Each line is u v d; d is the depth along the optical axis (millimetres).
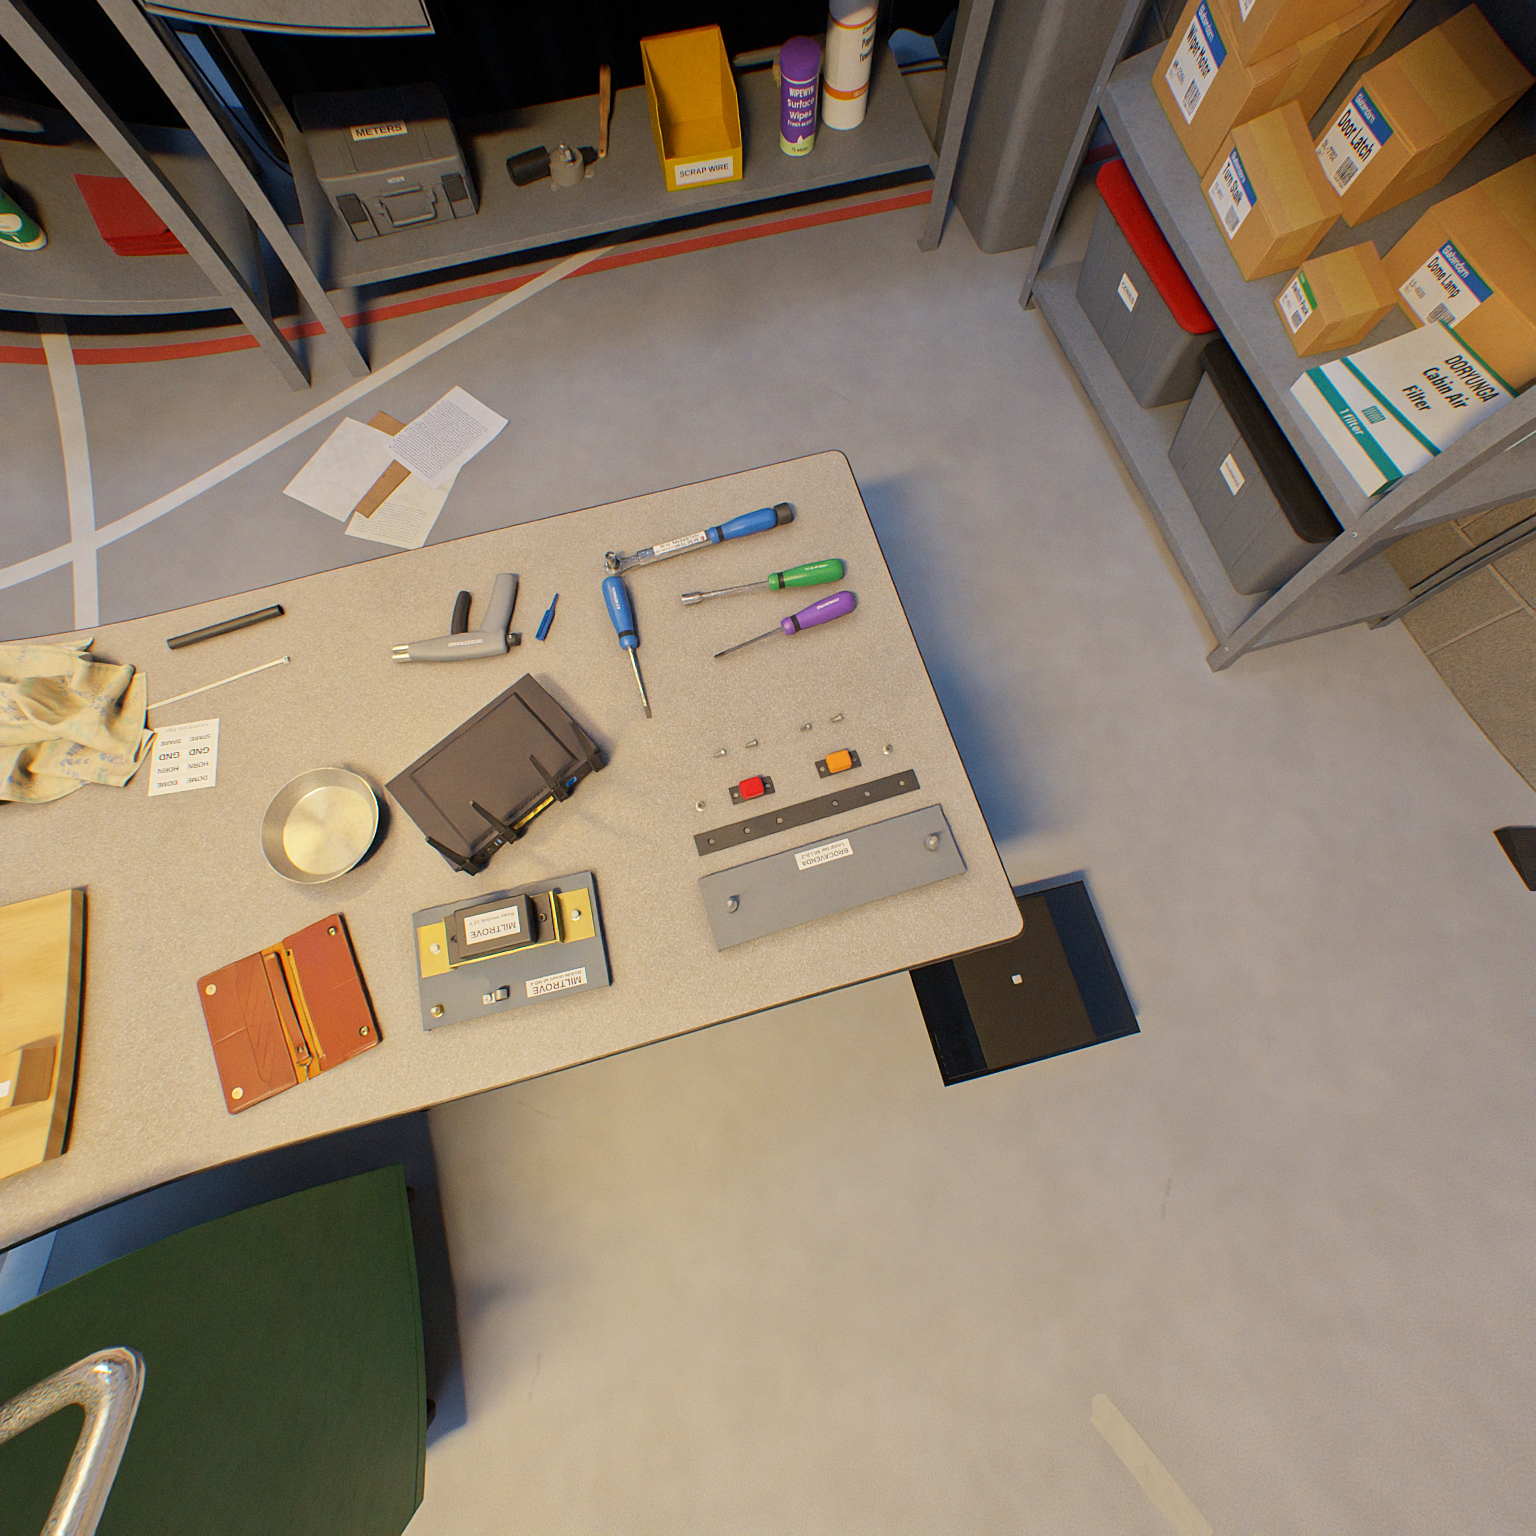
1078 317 2158
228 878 1027
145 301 2082
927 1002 1555
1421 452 1417
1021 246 2374
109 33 2348
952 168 2164
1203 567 1894
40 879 1031
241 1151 920
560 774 1017
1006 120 2078
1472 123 1565
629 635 1106
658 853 1029
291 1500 1037
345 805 1045
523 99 2470
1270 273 1609
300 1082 943
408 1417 1270
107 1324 833
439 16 2308
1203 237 1654
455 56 2373
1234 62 1623
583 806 1052
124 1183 914
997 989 1559
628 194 2201
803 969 978
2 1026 951
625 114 2308
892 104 2301
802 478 1218
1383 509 1373
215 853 1039
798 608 1145
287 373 2188
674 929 996
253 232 2179
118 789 1070
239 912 1013
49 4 2291
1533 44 1693
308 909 1013
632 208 2182
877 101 2306
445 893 1017
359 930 1003
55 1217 909
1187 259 1657
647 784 1060
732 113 2150
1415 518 1421
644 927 998
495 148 2269
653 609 1148
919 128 2268
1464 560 1751
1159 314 1858
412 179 2067
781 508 1164
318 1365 1087
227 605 1162
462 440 2174
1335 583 1874
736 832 1032
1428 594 1802
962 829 1033
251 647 1138
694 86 2220
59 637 1148
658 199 2192
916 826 1018
